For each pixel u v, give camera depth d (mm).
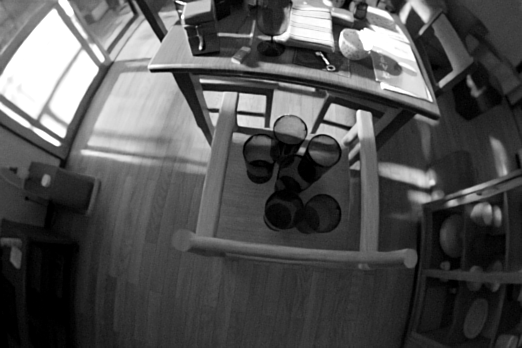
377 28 522
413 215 1050
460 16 895
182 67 468
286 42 460
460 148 1175
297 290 965
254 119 1208
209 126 874
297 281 977
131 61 1387
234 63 459
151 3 443
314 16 488
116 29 1562
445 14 441
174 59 470
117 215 1064
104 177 1124
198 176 1120
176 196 1092
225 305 947
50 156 999
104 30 1584
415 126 1211
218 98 1252
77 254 996
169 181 1114
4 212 642
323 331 901
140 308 931
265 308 943
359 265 373
